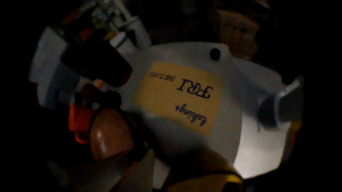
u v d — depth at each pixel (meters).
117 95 0.178
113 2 0.904
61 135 0.208
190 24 1.468
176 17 1.739
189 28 1.398
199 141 0.110
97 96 0.129
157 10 1.562
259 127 0.130
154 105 0.143
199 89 0.129
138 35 1.164
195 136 0.115
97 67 0.121
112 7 1.091
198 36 1.216
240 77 0.208
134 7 1.305
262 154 0.090
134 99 0.162
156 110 0.139
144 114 0.154
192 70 0.145
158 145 0.126
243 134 0.152
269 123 0.093
